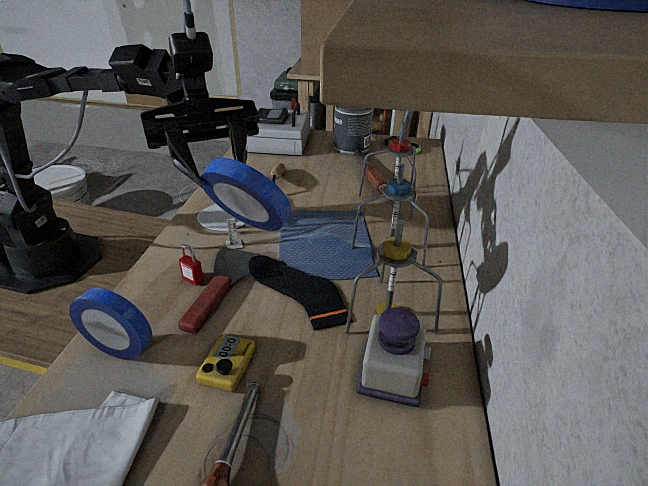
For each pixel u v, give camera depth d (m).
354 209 1.047
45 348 0.808
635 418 0.294
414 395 0.607
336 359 0.683
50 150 3.130
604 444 0.326
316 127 3.230
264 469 0.545
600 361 0.341
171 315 0.753
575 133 0.215
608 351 0.331
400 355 0.603
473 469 0.551
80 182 2.170
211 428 0.587
